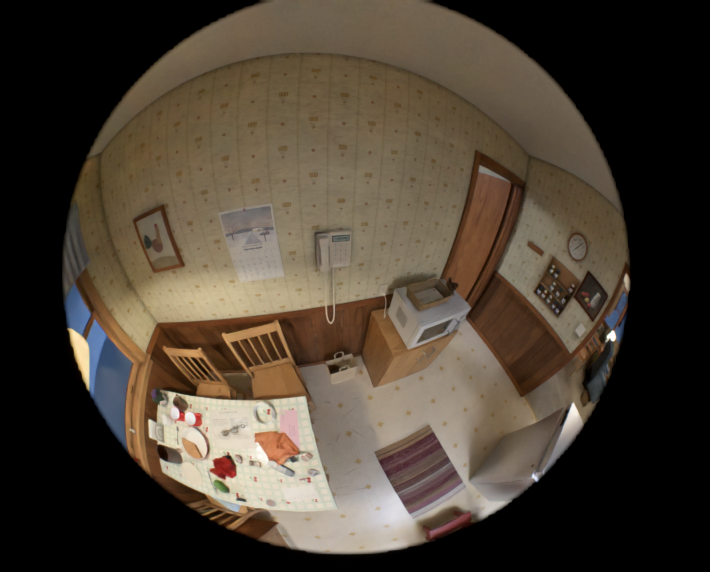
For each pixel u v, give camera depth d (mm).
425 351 1168
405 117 601
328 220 849
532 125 329
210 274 814
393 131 642
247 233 762
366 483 676
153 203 466
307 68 368
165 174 427
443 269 1342
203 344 1122
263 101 427
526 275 1234
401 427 1141
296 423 690
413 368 1388
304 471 452
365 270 1108
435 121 625
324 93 472
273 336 1261
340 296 1185
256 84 359
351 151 671
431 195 904
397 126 628
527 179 965
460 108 569
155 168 376
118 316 401
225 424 578
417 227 1017
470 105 549
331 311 1253
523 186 1019
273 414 699
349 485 662
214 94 309
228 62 205
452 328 1108
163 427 327
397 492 550
